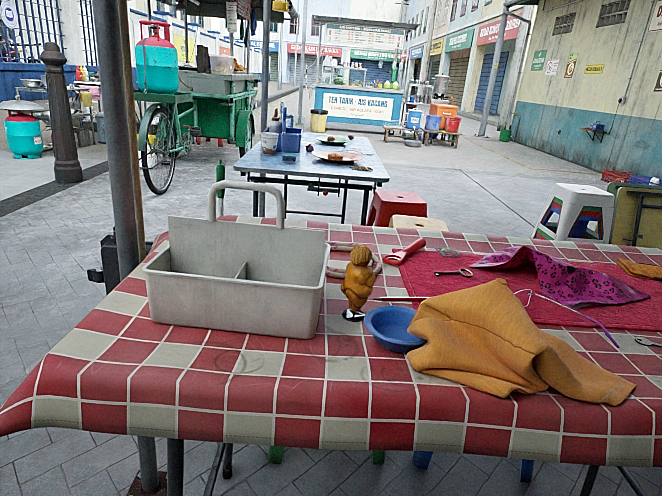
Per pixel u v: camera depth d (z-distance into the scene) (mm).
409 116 8190
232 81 4623
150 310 612
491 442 506
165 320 614
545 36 9181
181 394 492
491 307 552
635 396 542
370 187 1812
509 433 504
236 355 565
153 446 1141
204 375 510
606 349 653
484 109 10599
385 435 501
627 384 560
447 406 500
